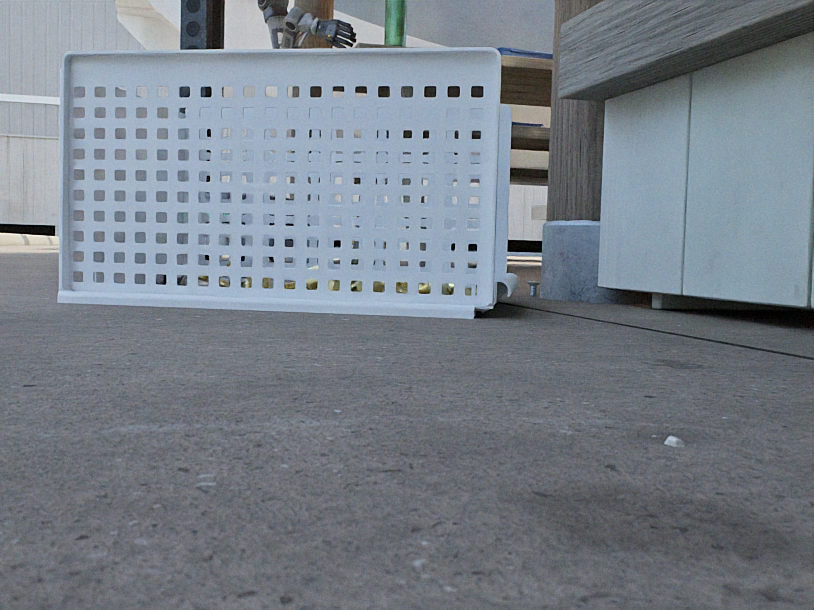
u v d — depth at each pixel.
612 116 1.065
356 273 0.821
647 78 0.935
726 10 0.744
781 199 0.765
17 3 17.663
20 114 17.810
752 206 0.803
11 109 17.758
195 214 0.842
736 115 0.828
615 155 1.057
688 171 0.904
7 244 9.194
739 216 0.822
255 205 0.833
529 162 7.130
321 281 0.827
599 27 0.968
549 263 1.175
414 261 0.812
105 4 18.073
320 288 0.827
